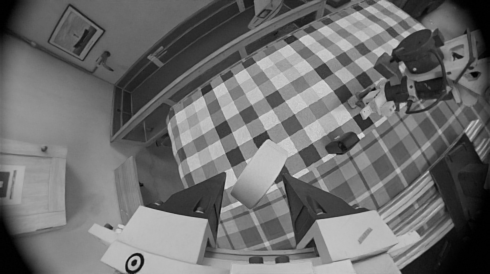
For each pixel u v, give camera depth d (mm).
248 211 376
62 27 398
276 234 333
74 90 565
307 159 364
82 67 641
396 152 281
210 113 505
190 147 492
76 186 411
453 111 223
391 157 283
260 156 101
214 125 483
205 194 81
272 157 101
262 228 349
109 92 837
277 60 481
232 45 542
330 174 334
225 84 523
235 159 429
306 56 446
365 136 326
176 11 713
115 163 671
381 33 367
